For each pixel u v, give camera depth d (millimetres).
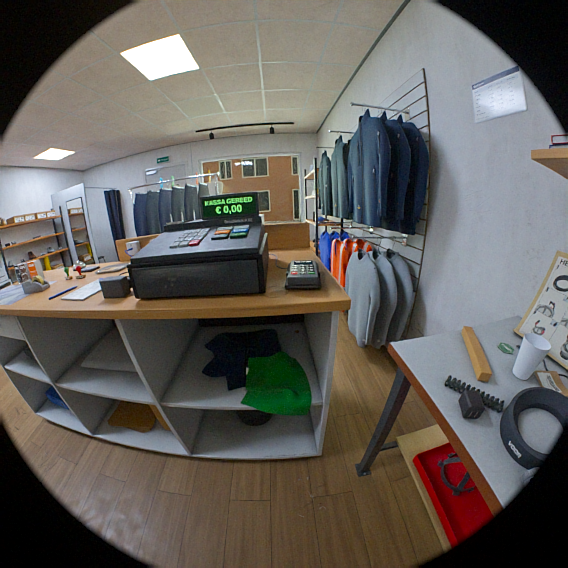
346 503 636
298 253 962
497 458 192
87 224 3115
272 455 819
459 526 304
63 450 679
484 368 359
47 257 2661
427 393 367
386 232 1670
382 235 1747
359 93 1722
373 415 1076
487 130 587
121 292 541
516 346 425
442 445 587
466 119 679
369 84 1484
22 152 1598
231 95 2116
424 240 1200
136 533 431
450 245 979
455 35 491
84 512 422
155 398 637
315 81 1882
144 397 672
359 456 850
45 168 2535
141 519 500
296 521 580
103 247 4341
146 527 472
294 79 1845
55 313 469
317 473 791
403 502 584
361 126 1113
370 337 1368
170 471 763
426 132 969
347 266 1719
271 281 633
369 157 1093
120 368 792
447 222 981
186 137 3385
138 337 602
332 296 515
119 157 3572
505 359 394
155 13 663
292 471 809
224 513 605
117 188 3893
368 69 1416
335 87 1997
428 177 1060
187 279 507
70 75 878
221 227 640
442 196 988
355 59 1412
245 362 859
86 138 2199
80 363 798
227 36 1080
